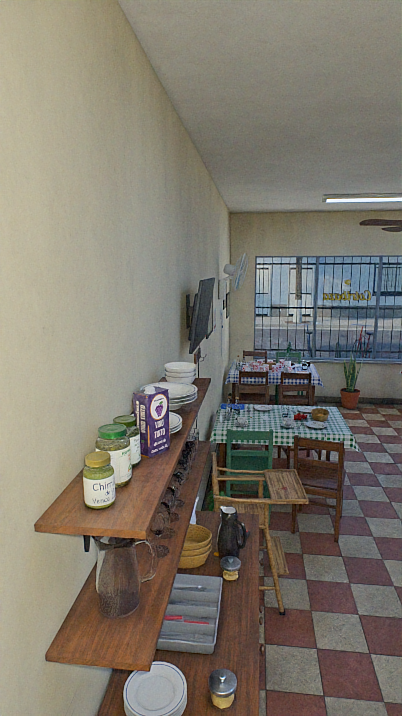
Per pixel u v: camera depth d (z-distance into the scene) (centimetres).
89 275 123.3
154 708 132.3
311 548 359.1
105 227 135.2
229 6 145.2
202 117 253.1
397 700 233.2
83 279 119.1
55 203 101.8
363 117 253.7
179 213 259.3
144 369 186.0
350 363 696.4
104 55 131.2
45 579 100.9
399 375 724.2
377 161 360.0
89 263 123.1
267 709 228.6
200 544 196.8
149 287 191.6
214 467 289.6
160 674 143.1
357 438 588.7
